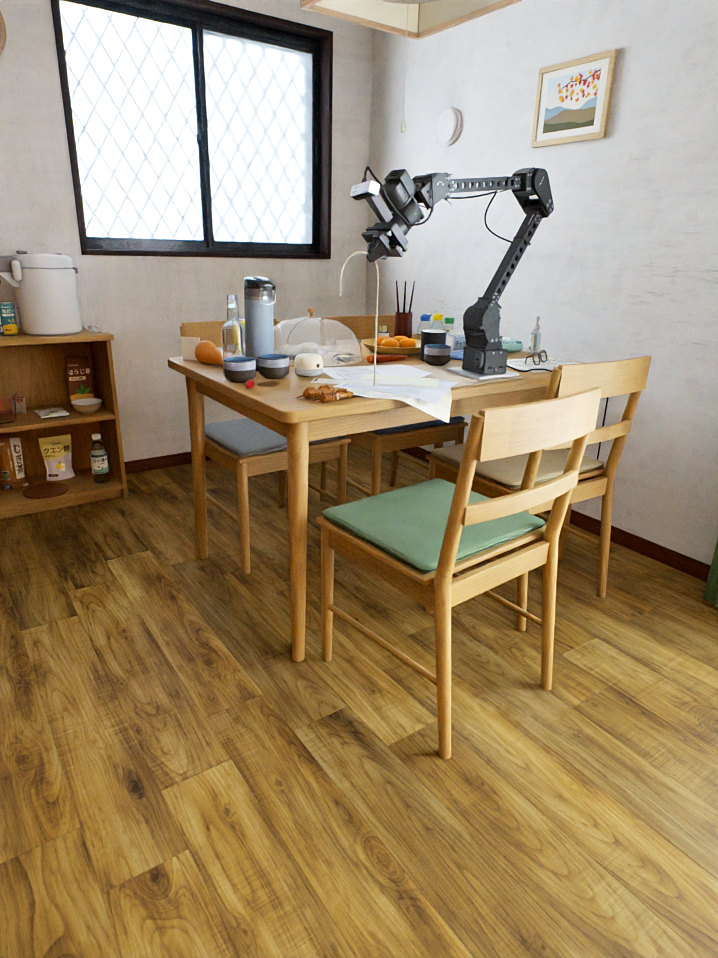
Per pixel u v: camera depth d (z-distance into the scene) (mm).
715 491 2048
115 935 988
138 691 1527
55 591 1952
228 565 2140
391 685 1573
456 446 2037
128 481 2867
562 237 2351
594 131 2156
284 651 1694
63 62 2343
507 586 2056
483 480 1810
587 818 1217
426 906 1045
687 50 1881
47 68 2327
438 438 2376
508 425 1115
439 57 2692
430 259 2962
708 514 2081
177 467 3065
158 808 1213
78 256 2573
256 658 1662
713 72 1834
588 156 2206
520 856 1137
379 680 1590
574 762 1351
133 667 1613
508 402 1841
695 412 2056
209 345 1839
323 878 1087
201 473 2057
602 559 1970
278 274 3101
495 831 1184
